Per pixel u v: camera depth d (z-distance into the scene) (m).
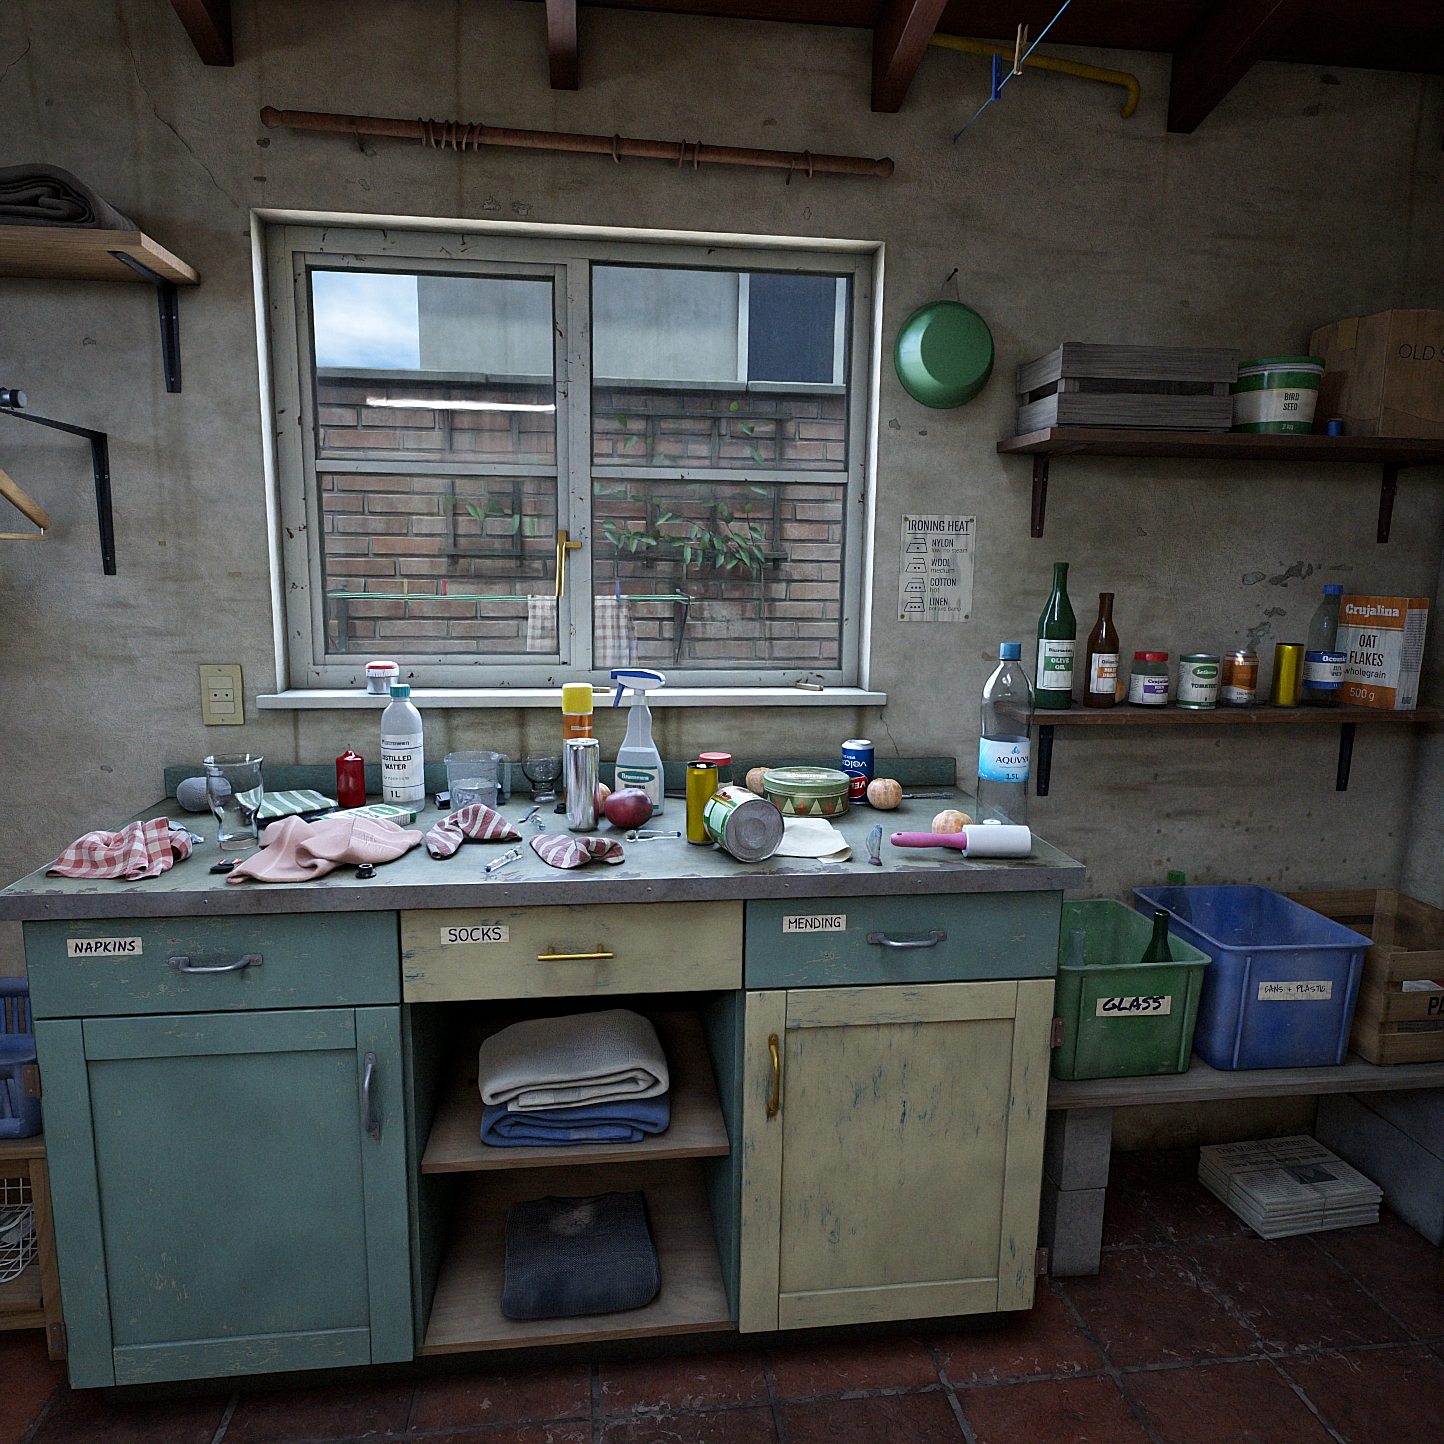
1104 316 2.043
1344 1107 2.278
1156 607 2.157
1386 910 2.287
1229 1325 1.824
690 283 5.214
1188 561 2.149
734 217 1.925
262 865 1.477
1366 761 2.278
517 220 1.882
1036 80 1.953
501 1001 2.100
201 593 1.914
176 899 1.410
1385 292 2.108
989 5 1.849
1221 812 2.254
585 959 1.485
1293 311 2.090
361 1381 1.671
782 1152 1.624
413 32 1.807
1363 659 2.135
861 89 1.916
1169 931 2.032
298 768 1.965
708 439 3.555
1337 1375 1.715
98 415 1.843
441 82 1.826
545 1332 1.646
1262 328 2.088
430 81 1.823
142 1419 1.596
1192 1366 1.731
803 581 3.678
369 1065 1.502
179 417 1.861
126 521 1.878
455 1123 1.712
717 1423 1.603
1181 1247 2.032
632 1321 1.672
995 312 2.015
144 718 1.937
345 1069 1.512
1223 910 2.249
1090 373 1.833
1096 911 2.215
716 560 3.572
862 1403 1.645
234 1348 1.554
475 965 1.504
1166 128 1.999
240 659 1.942
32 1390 1.650
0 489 1.642
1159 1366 1.731
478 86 1.834
